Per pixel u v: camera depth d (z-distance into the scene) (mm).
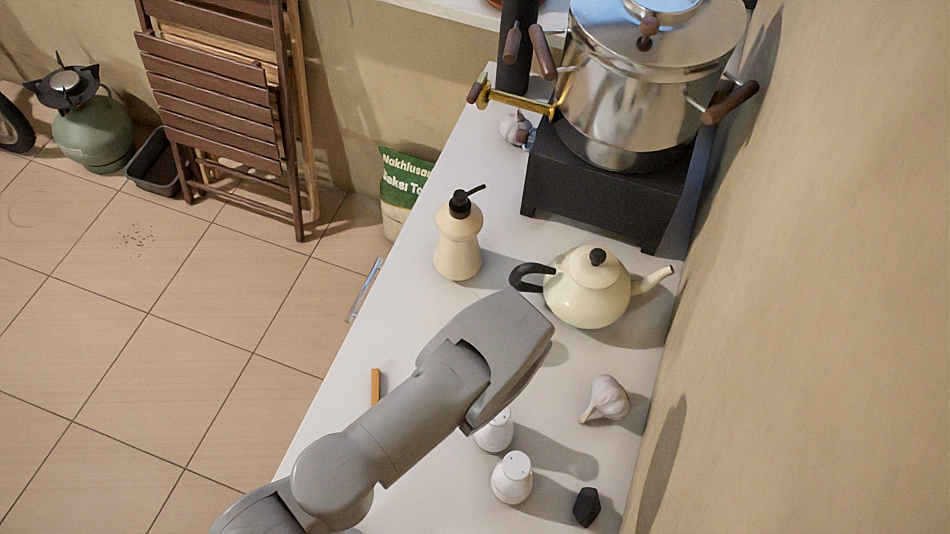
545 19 1262
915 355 292
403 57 1658
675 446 707
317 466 586
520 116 1173
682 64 814
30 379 1855
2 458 1741
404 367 989
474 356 654
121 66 2120
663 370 942
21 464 1734
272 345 1920
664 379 910
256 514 570
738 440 500
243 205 2176
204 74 1707
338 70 1778
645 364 997
